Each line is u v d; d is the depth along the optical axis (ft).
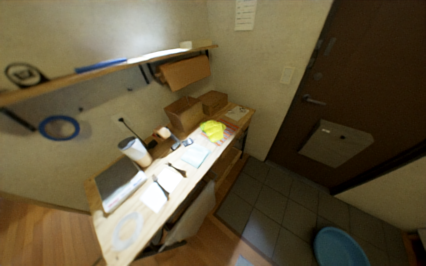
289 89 2.515
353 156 2.599
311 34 1.745
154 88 2.253
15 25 0.829
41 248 2.782
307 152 3.107
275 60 2.333
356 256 2.269
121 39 1.531
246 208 3.547
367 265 2.026
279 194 3.775
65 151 1.459
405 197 2.138
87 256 2.717
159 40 1.960
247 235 3.015
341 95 2.103
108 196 1.464
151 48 1.910
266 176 4.333
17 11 0.809
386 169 2.126
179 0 1.930
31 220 3.342
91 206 1.458
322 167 3.372
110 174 1.730
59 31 1.059
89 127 1.609
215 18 2.507
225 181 4.296
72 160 1.558
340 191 3.191
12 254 2.616
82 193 1.804
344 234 2.502
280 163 4.503
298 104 2.756
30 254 2.655
